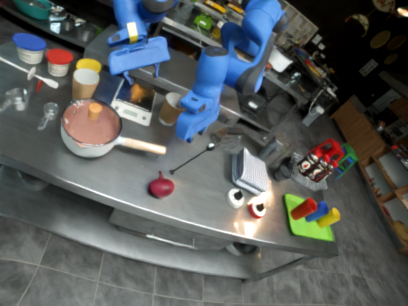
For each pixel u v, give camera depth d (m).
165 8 0.592
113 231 1.181
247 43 1.106
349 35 6.297
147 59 0.699
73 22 2.012
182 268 1.253
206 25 2.079
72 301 1.001
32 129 0.635
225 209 0.859
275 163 1.162
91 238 1.092
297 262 1.222
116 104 0.866
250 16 0.700
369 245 2.937
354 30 6.174
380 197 3.850
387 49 6.537
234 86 0.694
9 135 0.581
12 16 2.029
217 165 0.982
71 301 0.999
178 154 0.907
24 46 0.719
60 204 1.102
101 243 1.105
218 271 1.343
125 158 0.771
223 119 2.790
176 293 1.319
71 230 1.057
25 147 0.590
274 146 1.088
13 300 0.902
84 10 2.858
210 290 1.438
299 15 6.024
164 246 1.281
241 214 0.883
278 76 2.365
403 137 5.450
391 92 7.682
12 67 0.726
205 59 0.609
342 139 5.293
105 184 0.676
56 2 2.620
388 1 5.631
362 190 4.101
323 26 6.188
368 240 3.012
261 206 0.899
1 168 1.020
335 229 2.678
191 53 2.542
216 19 6.113
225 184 0.938
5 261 0.959
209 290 1.435
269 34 0.687
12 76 0.703
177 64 1.313
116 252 1.123
